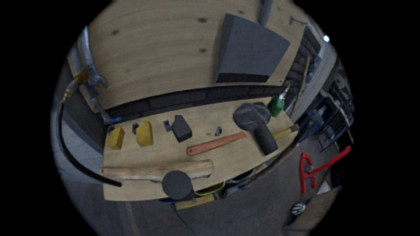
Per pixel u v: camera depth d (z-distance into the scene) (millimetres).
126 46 158
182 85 316
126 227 566
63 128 143
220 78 307
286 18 147
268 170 443
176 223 750
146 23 135
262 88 473
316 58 316
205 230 725
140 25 133
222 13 158
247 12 155
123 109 317
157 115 390
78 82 99
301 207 631
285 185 1022
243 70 295
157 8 113
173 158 300
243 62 265
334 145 1488
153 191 233
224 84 365
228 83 366
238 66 276
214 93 413
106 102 244
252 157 320
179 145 327
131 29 130
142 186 236
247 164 305
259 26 155
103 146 283
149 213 768
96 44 104
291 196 905
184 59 249
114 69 187
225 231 717
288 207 809
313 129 1127
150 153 299
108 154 268
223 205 915
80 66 92
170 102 379
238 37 186
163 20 145
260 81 366
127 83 237
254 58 255
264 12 134
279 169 1174
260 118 373
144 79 253
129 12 91
